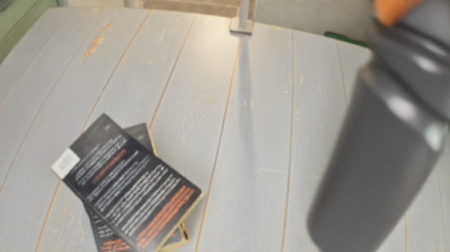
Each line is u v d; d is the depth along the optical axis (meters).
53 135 0.521
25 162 0.481
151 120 0.555
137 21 0.740
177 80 0.618
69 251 0.399
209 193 0.478
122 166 0.349
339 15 1.694
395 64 0.110
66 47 0.675
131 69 0.632
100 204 0.321
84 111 0.559
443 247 0.415
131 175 0.345
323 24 1.784
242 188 0.486
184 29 0.724
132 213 0.321
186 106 0.579
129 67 0.636
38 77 0.611
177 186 0.344
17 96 0.574
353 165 0.147
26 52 0.666
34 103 0.565
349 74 0.668
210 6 2.239
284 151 0.532
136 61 0.648
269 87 0.622
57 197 0.450
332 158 0.171
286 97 0.608
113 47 0.675
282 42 0.717
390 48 0.111
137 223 0.316
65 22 0.743
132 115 0.560
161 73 0.628
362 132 0.138
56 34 0.709
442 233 0.433
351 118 0.147
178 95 0.594
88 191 0.327
